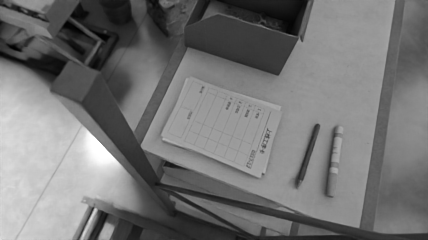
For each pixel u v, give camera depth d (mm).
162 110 580
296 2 603
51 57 2216
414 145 1964
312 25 665
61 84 282
